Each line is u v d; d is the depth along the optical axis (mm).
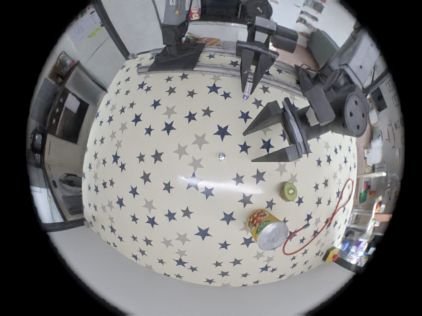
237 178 308
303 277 170
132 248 248
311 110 136
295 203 289
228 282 225
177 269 239
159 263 241
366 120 61
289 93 366
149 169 312
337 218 259
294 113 163
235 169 313
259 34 169
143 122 341
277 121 221
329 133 336
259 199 295
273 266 237
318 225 263
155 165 314
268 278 220
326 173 305
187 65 346
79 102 728
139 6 423
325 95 86
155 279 186
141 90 370
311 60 1495
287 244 257
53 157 386
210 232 276
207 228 279
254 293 165
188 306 96
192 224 281
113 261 162
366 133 1188
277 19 1167
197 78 374
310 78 336
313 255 227
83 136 960
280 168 312
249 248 262
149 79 380
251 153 321
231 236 273
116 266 148
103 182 297
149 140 329
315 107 98
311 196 291
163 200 294
